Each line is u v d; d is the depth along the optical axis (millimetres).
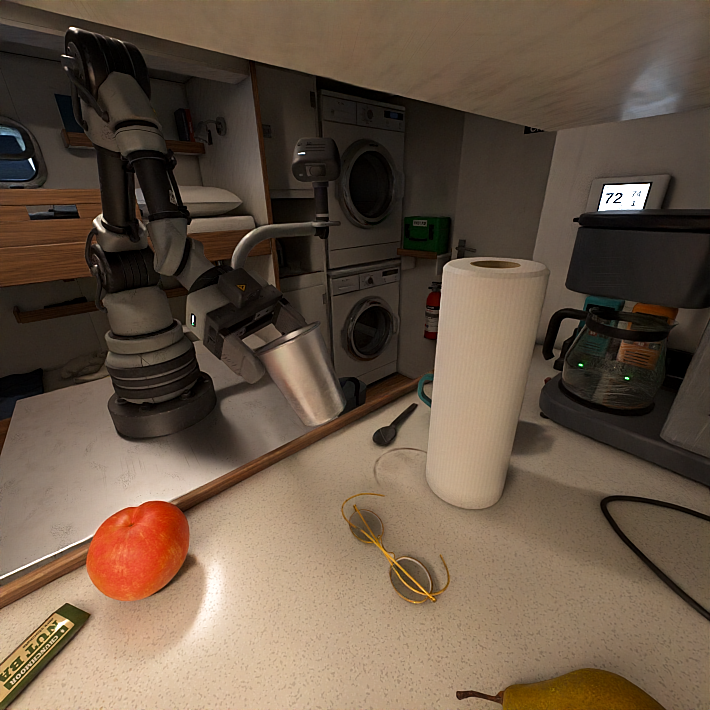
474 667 270
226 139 1546
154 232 389
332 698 255
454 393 354
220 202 1415
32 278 1046
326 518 400
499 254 1679
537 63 211
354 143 1805
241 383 755
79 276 1117
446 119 1809
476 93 268
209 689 261
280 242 2187
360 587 328
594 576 332
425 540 371
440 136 1861
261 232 672
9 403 1344
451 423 369
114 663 278
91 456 545
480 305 305
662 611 303
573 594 318
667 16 158
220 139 1589
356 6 144
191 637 293
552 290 801
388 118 1883
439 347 362
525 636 288
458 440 370
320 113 1641
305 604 315
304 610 310
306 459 493
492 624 297
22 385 1496
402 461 484
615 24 165
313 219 1854
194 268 392
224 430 600
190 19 151
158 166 383
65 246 1073
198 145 1724
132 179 457
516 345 316
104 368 1574
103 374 1566
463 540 370
